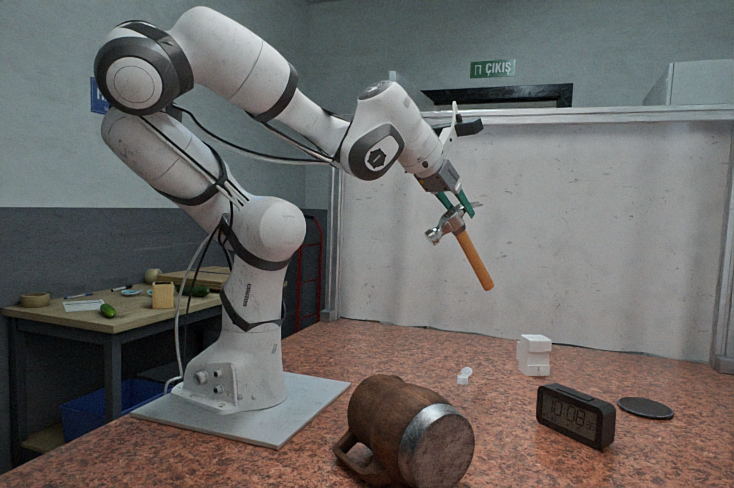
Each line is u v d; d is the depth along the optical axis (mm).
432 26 3767
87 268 2352
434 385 1092
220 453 770
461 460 676
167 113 779
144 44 660
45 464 722
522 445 832
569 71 3451
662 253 1374
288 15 3831
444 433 655
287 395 977
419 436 635
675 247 1350
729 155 1279
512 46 3573
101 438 804
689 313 1348
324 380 1072
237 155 3356
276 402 934
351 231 1671
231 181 913
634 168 1370
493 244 1514
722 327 1279
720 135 1302
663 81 2563
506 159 1483
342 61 4048
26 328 1993
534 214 1461
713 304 1336
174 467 726
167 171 787
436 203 1579
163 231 2781
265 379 923
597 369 1245
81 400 2135
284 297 4055
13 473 697
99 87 662
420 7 3790
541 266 1467
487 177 1513
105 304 1947
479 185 1522
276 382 942
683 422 948
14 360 2021
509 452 806
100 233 2405
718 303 1284
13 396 2039
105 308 1903
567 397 867
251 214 852
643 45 3282
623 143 1375
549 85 3489
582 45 3411
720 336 1282
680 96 2427
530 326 1487
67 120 2210
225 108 3208
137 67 652
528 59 3541
